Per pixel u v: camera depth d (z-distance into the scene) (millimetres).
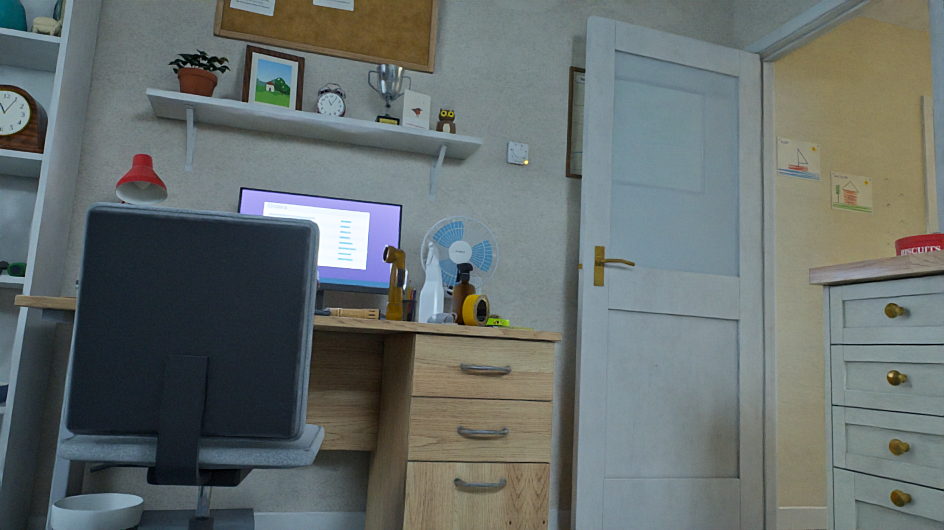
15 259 2119
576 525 2368
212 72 2391
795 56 3172
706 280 2667
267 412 1261
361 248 2287
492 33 2729
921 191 3299
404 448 1825
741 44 3019
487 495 1831
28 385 1944
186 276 1251
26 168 2043
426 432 1804
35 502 2082
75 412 1212
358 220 2303
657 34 2730
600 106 2602
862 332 1563
